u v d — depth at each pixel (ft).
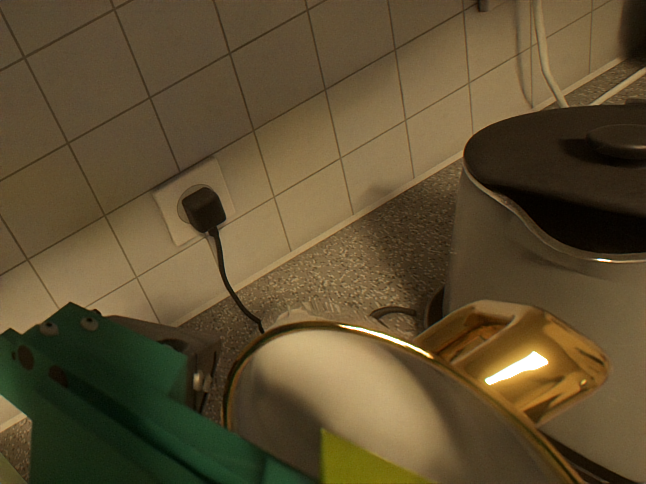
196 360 0.361
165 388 0.282
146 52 1.100
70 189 1.169
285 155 1.306
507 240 0.671
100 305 1.314
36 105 1.074
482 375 0.317
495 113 1.461
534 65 1.436
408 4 1.244
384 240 1.324
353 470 0.186
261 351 0.573
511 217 0.648
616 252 0.839
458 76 1.372
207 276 1.380
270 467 0.185
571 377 0.291
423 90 1.356
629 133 0.569
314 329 0.371
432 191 1.402
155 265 1.317
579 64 1.485
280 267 1.418
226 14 1.120
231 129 1.232
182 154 1.218
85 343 0.334
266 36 1.167
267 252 1.410
